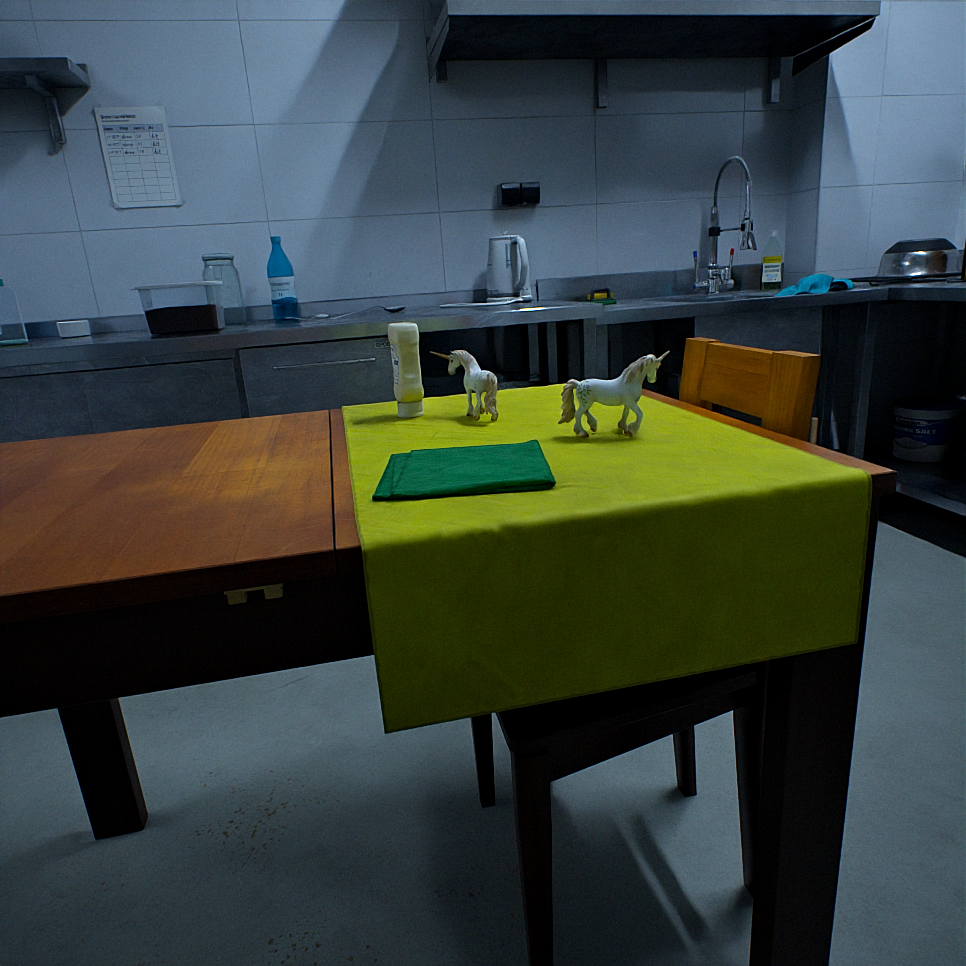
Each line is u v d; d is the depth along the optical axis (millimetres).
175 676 600
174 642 591
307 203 2407
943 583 2088
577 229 2628
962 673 1648
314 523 651
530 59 2392
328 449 939
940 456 2609
